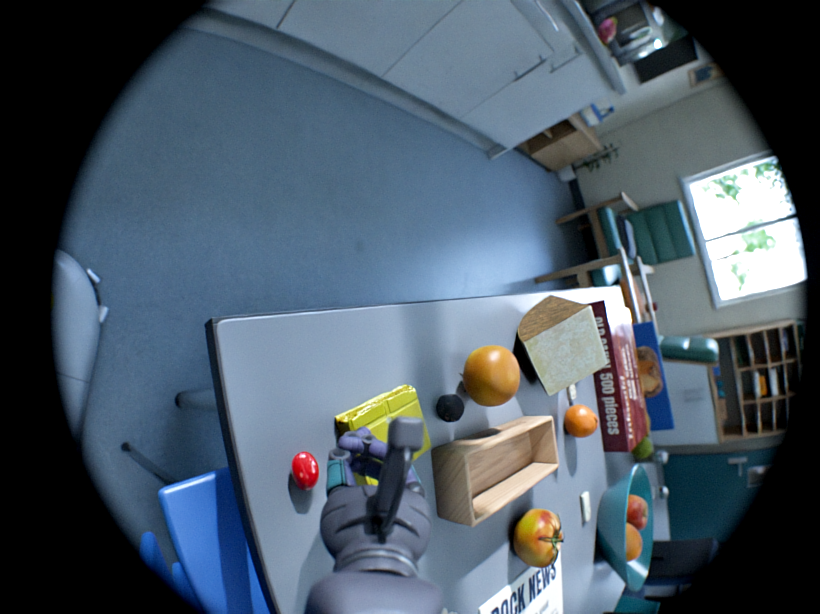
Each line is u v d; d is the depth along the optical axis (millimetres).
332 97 1306
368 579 107
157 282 759
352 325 296
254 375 228
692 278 2827
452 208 1767
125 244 717
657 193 2964
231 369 218
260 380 230
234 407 214
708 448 2780
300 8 923
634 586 543
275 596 200
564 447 551
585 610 510
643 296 2722
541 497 467
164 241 786
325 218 1168
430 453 331
